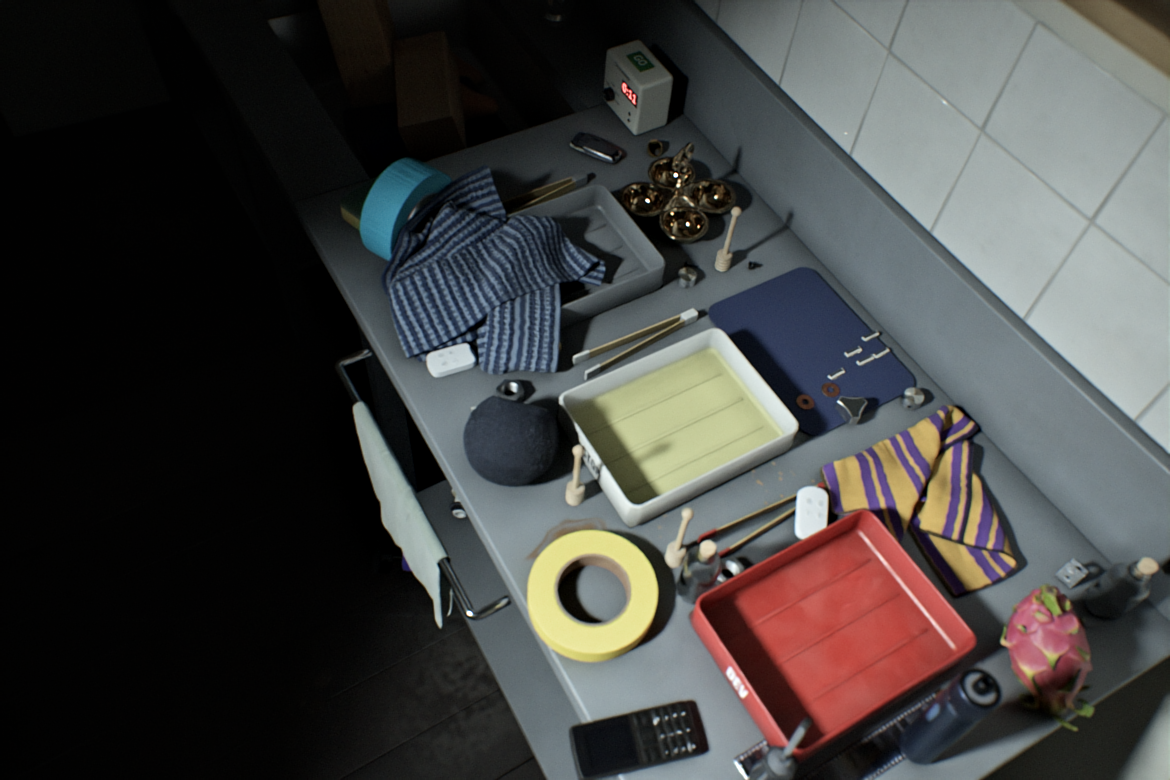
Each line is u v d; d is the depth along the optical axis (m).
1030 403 1.145
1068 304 1.067
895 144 1.197
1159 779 1.250
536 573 1.053
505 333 1.205
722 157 1.501
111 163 2.657
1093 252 1.017
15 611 1.946
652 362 1.220
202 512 2.086
